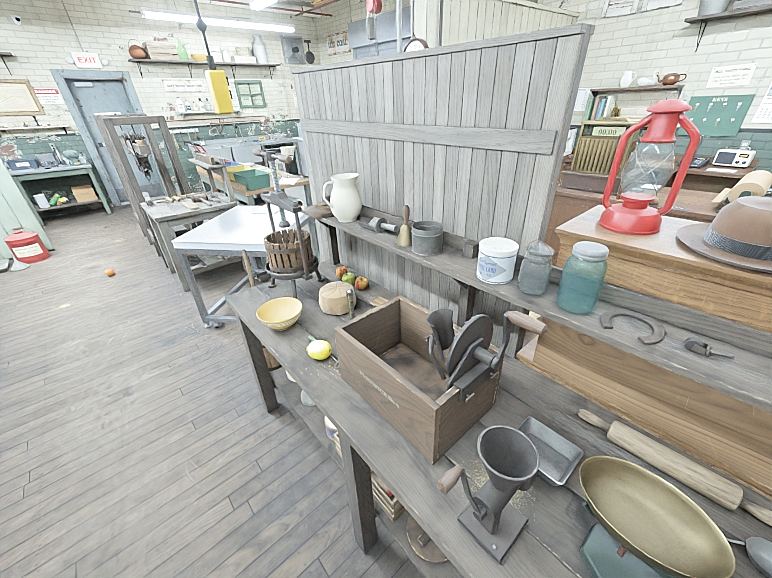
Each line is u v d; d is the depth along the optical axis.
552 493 0.833
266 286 1.791
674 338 0.778
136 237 4.792
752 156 3.244
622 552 0.673
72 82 5.544
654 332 0.786
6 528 1.562
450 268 1.121
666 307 0.818
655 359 0.733
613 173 0.954
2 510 1.630
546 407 1.054
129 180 3.482
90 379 2.357
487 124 1.052
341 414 1.054
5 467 1.818
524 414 1.034
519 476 0.680
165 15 5.111
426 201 1.360
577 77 0.861
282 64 7.283
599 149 2.676
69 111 5.492
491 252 0.975
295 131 7.962
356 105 1.477
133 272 3.810
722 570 0.541
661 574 0.608
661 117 0.838
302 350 1.327
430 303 1.568
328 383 1.170
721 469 0.900
